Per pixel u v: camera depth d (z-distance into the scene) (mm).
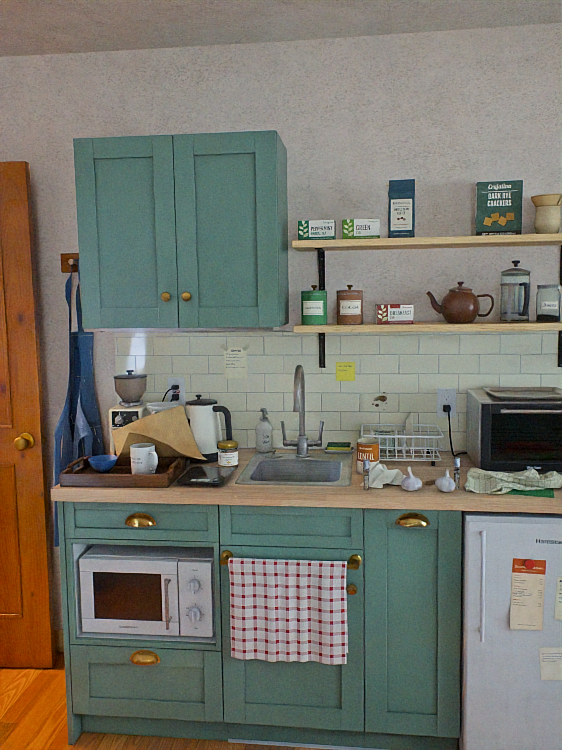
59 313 2775
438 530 2096
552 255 2519
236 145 2297
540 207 2332
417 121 2524
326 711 2206
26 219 2600
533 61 2454
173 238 2358
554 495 2047
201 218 2346
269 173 2294
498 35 2459
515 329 2330
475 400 2330
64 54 2655
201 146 2311
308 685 2212
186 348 2716
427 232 2564
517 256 2534
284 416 2699
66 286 2700
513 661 2072
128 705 2289
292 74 2560
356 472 2338
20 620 2784
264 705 2230
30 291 2630
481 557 2007
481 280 2559
